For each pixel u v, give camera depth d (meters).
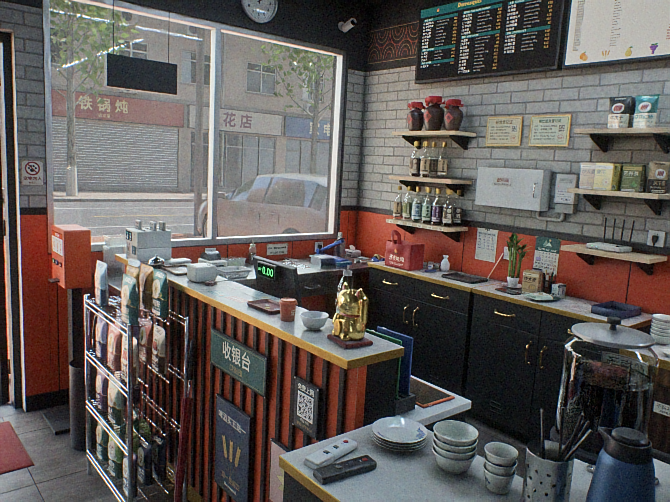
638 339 1.305
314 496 1.357
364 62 4.892
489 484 1.332
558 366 3.250
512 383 3.493
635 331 1.371
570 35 3.427
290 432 1.981
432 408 2.027
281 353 2.000
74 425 3.128
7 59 3.302
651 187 3.066
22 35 3.255
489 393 3.629
